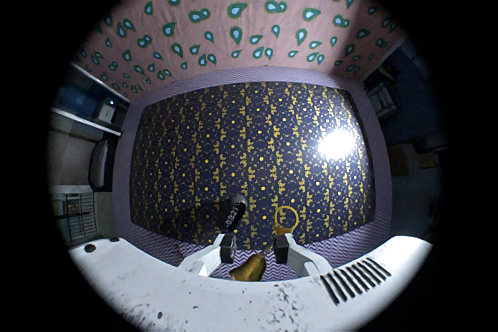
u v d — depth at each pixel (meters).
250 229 0.313
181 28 0.207
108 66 0.188
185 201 0.342
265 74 0.438
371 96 0.919
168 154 0.382
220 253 0.054
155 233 0.320
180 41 0.260
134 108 0.478
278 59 0.404
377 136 0.344
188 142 0.386
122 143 0.429
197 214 0.331
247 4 0.161
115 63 0.200
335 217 0.297
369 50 0.204
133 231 0.321
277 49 0.349
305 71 0.436
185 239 0.312
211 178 0.353
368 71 0.316
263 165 0.352
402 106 0.565
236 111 0.398
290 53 0.362
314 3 0.123
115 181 0.383
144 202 0.347
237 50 0.356
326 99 0.392
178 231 0.319
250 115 0.391
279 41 0.307
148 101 0.471
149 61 0.293
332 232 0.285
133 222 0.329
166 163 0.375
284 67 0.445
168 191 0.352
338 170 0.330
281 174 0.343
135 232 0.320
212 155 0.369
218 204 0.335
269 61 0.420
